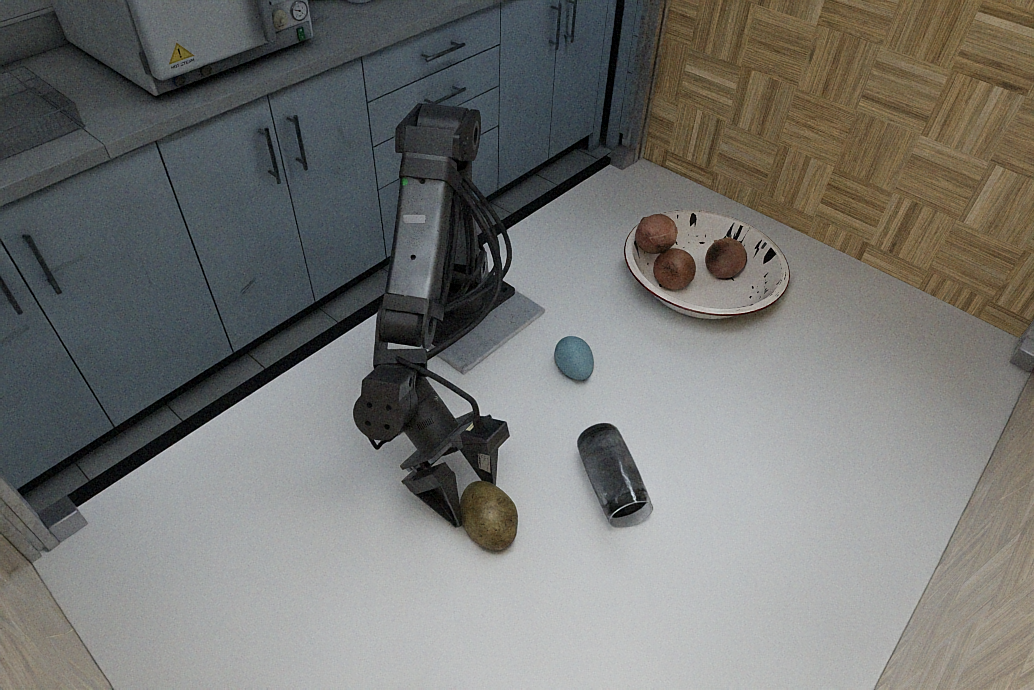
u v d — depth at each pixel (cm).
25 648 53.6
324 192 215.1
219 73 179.7
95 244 166.6
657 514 96.1
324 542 91.5
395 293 83.6
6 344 161.3
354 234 234.6
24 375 168.6
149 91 167.4
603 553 91.8
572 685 80.1
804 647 83.8
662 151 155.4
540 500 97.1
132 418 209.7
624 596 87.8
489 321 119.5
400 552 90.9
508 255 95.0
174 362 202.9
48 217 154.7
